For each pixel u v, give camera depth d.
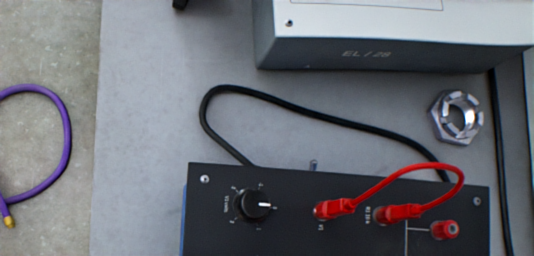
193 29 0.422
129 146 0.410
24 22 1.198
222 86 0.409
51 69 1.182
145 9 0.425
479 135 0.408
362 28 0.339
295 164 0.406
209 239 0.319
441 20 0.340
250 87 0.415
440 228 0.306
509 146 0.406
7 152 1.156
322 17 0.340
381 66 0.399
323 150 0.407
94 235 0.400
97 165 0.408
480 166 0.404
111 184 0.406
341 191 0.322
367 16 0.340
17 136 1.161
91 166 1.150
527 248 0.395
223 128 0.411
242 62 0.418
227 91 0.415
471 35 0.338
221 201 0.322
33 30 1.195
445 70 0.399
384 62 0.391
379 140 0.408
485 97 0.412
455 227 0.301
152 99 0.415
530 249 0.395
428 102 0.412
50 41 1.191
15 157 1.154
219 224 0.320
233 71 0.417
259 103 0.413
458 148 0.407
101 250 0.399
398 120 0.410
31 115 1.167
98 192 0.405
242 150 0.408
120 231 0.400
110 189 0.405
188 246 0.319
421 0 0.342
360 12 0.341
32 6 1.203
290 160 0.407
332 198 0.322
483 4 0.341
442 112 0.393
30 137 1.160
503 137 0.408
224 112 0.413
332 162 0.406
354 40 0.351
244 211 0.308
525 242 0.395
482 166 0.404
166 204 0.403
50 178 1.128
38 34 1.194
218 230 0.320
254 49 0.410
